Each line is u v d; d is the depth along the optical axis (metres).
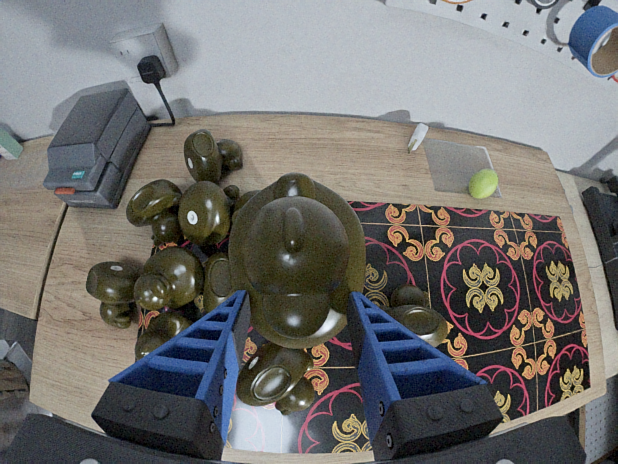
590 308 0.321
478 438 0.052
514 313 0.322
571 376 0.274
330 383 0.287
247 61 0.365
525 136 0.460
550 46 0.246
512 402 0.268
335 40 0.330
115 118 0.331
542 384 0.274
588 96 0.315
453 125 0.470
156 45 0.291
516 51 0.290
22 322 0.941
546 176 0.438
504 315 0.321
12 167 0.408
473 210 0.391
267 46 0.341
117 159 0.355
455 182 0.412
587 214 0.479
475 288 0.338
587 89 0.303
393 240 0.365
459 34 0.291
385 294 0.334
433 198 0.397
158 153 0.417
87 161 0.301
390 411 0.057
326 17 0.296
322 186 0.138
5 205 0.366
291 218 0.083
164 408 0.051
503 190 0.413
